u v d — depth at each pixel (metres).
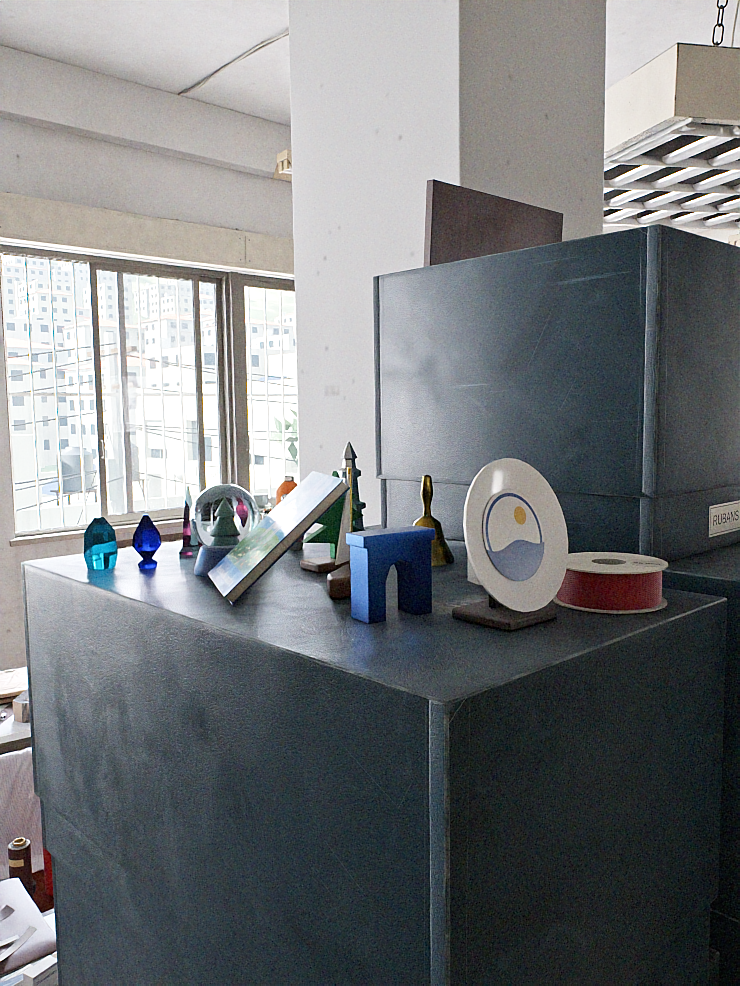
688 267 0.720
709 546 0.793
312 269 1.356
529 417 0.792
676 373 0.718
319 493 0.630
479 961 0.425
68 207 4.495
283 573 0.713
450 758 0.398
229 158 5.132
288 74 4.598
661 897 0.559
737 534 0.835
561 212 1.278
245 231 5.376
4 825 2.562
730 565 0.721
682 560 0.747
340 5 1.259
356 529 0.745
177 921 0.620
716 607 0.588
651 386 0.699
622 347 0.716
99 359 4.839
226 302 5.395
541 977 0.465
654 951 0.557
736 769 0.673
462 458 0.857
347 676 0.446
